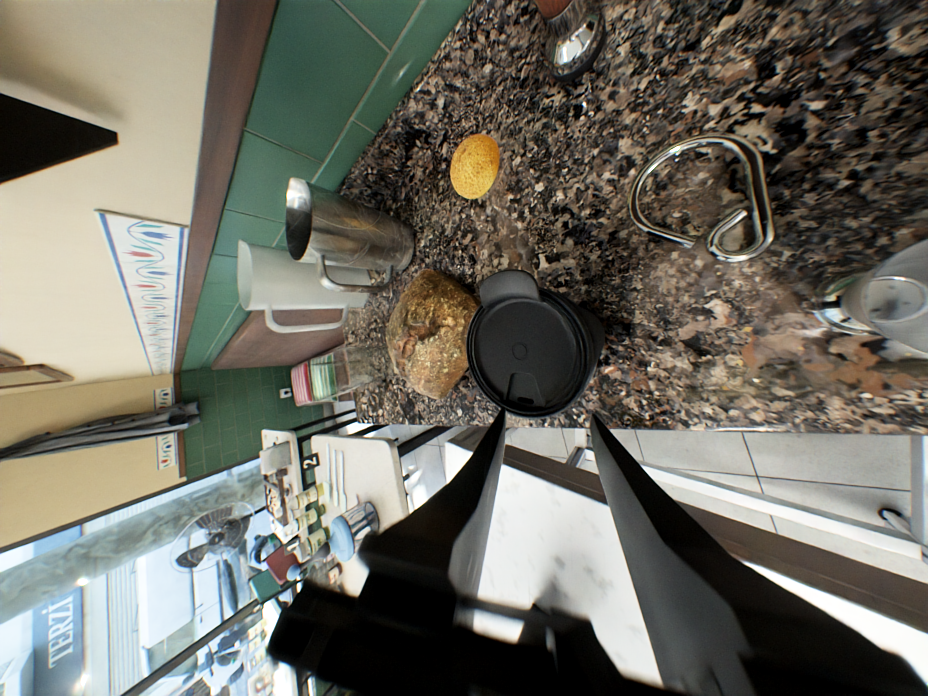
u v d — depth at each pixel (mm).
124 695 1542
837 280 154
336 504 996
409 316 296
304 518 1023
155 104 278
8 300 572
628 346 230
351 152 390
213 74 257
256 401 2290
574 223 256
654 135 213
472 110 332
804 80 163
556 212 267
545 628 55
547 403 148
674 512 79
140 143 313
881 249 148
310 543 1007
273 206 465
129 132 299
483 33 258
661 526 75
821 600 167
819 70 159
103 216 400
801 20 163
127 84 257
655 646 79
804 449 720
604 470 109
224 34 231
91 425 1553
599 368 246
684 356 206
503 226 309
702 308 198
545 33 268
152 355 1286
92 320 763
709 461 847
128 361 1321
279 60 264
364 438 865
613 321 237
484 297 161
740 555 192
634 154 222
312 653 67
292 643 74
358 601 70
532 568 301
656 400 218
